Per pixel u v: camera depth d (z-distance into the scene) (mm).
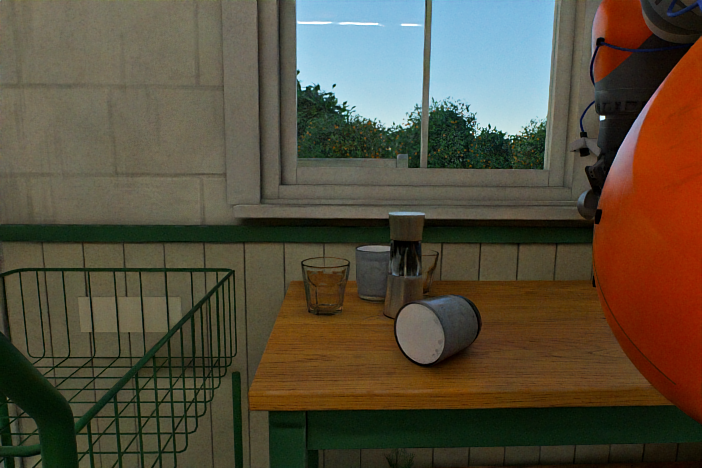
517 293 925
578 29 1072
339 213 1011
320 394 509
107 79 1008
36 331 1076
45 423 298
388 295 766
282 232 1051
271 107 1049
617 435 563
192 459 1139
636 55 668
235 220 1065
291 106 1091
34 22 984
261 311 1088
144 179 1043
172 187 1048
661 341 143
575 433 561
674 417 563
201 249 1061
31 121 1015
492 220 1087
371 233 1059
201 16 996
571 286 984
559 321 753
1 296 1062
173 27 997
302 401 509
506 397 518
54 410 296
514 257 1092
